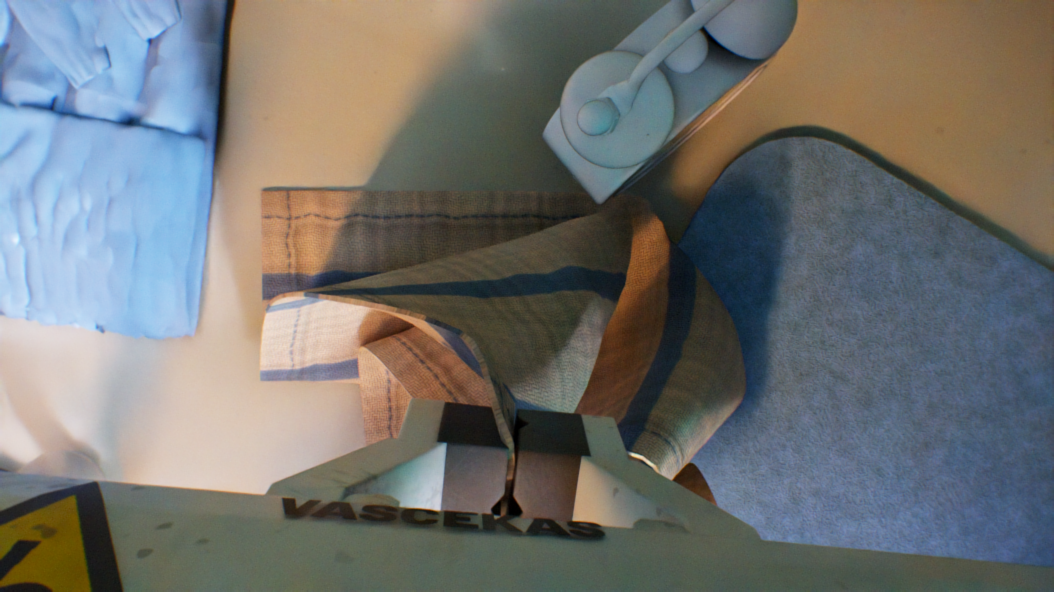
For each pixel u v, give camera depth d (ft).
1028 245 0.734
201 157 0.680
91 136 0.668
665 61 0.516
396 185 0.714
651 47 0.534
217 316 0.710
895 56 0.728
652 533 0.214
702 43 0.505
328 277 0.708
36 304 0.684
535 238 0.618
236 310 0.710
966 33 0.731
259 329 0.711
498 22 0.716
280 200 0.706
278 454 0.713
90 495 0.194
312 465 0.714
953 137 0.731
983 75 0.731
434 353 0.629
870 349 0.719
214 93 0.694
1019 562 0.726
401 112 0.713
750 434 0.716
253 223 0.710
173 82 0.677
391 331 0.679
